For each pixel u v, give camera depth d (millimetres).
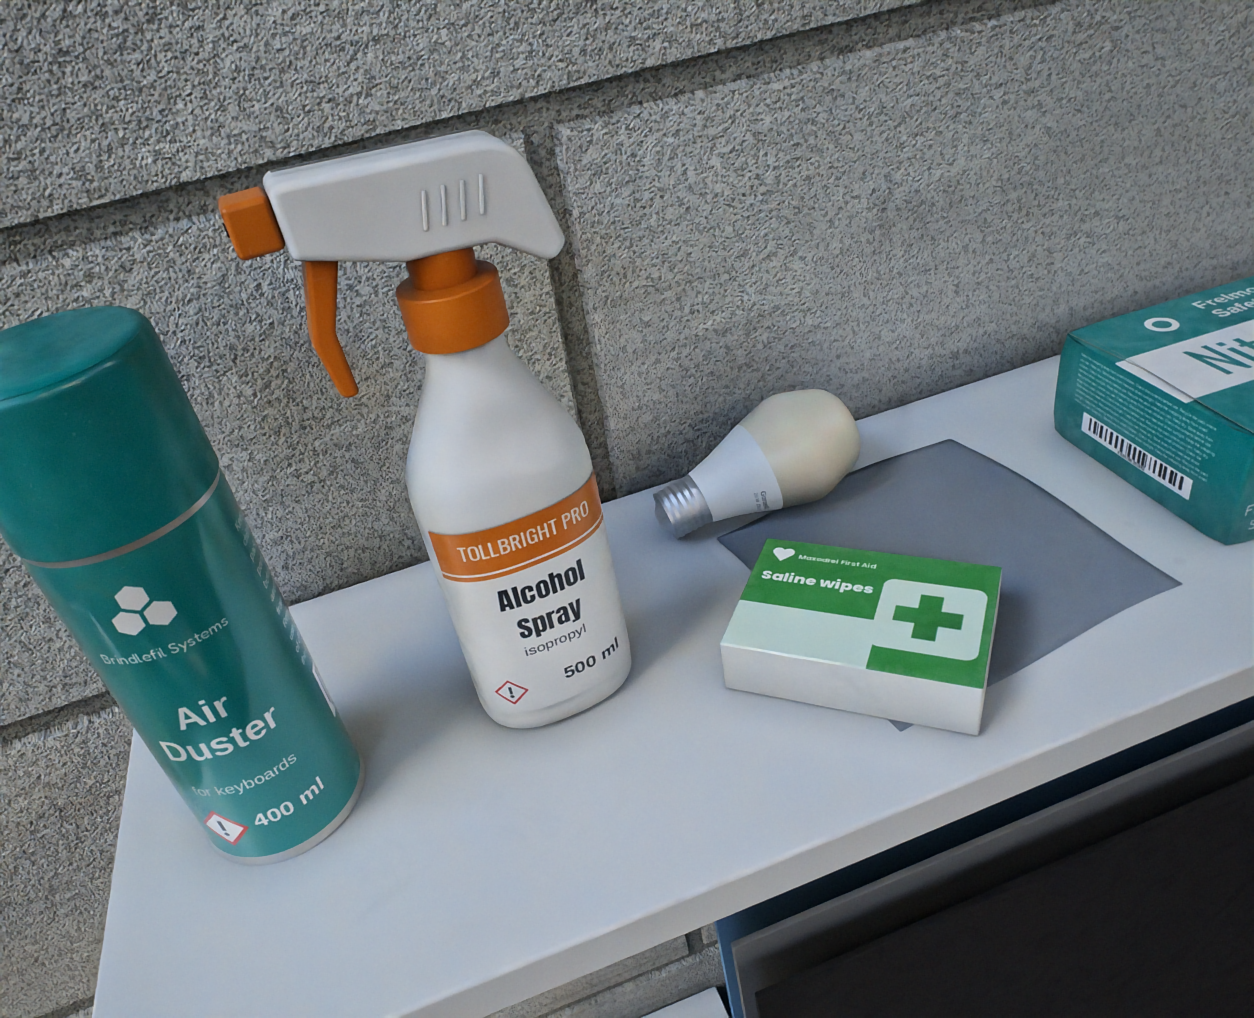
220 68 354
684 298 468
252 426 431
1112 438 453
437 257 286
